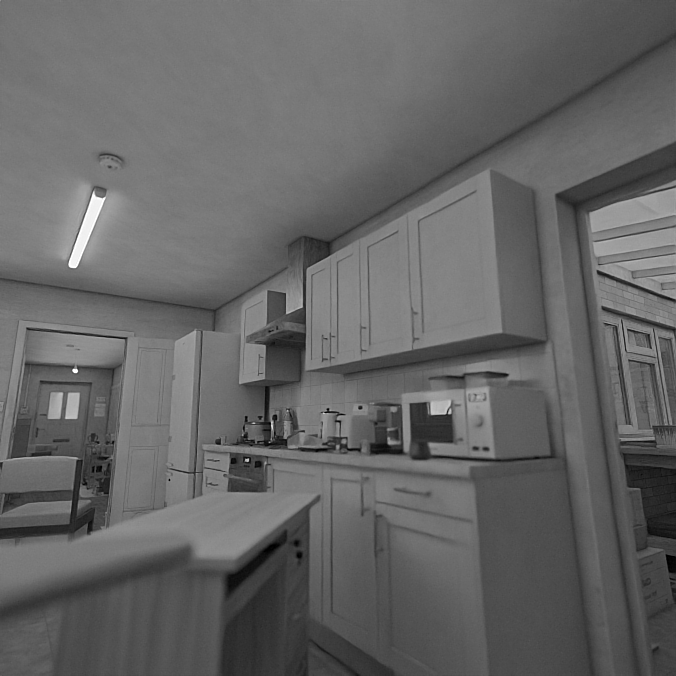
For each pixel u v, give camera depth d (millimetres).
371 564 1864
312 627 2265
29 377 9897
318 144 2295
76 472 3362
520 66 1820
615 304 4222
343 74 1848
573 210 2093
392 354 2313
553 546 1689
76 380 10388
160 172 2544
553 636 1596
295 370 3623
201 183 2656
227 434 3759
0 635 2406
